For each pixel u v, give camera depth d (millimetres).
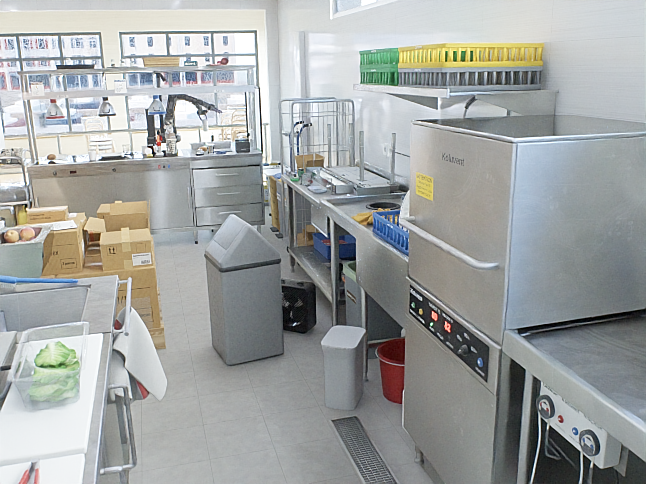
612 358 1729
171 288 5029
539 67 2705
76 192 5807
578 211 1835
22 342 1913
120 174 5898
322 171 5045
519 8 2895
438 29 3703
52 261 3663
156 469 2732
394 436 2948
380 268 2911
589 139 1785
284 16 7521
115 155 6154
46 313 2400
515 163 1734
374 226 3093
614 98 2361
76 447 1332
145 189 5999
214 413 3178
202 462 2777
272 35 7955
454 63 2589
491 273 1898
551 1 2664
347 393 3150
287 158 8098
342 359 3104
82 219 4204
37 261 3076
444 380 2282
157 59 5930
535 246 1824
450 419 2262
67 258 3685
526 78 2831
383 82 3243
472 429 2100
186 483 2635
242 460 2788
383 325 3696
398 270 2645
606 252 1904
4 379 1677
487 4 3157
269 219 7278
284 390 3395
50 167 5681
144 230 3998
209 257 3690
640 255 1945
